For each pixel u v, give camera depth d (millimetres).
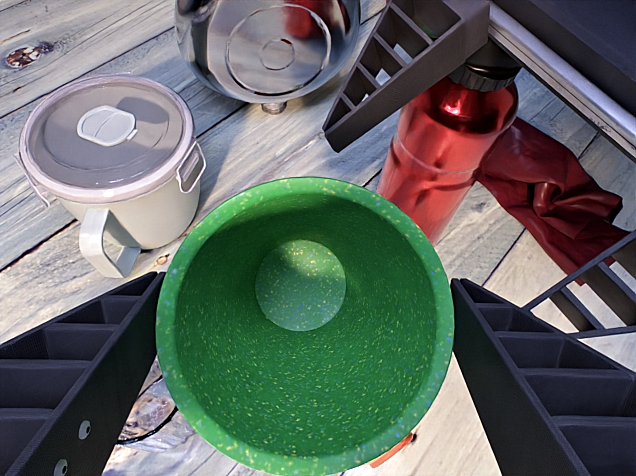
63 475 77
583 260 444
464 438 360
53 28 573
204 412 123
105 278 407
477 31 186
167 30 588
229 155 490
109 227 355
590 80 163
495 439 99
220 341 157
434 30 206
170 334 122
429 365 129
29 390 92
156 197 342
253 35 410
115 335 99
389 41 204
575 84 164
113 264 344
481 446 358
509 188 489
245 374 158
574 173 463
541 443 80
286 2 390
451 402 374
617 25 150
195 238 122
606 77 155
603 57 150
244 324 188
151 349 119
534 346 106
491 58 236
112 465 333
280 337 208
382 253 156
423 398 127
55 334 102
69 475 80
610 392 94
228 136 504
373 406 140
